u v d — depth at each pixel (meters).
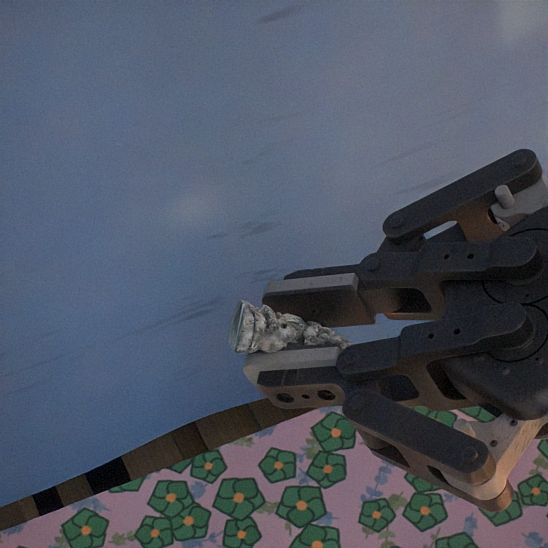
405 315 0.569
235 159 0.632
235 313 0.574
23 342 0.668
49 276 0.644
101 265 0.653
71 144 0.593
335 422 0.766
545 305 0.518
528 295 0.523
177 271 0.677
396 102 0.642
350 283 0.561
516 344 0.511
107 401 0.726
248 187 0.647
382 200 0.686
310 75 0.609
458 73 0.644
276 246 0.683
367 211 0.688
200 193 0.642
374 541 0.727
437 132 0.666
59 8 0.541
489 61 0.646
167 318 0.700
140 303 0.683
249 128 0.620
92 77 0.571
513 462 0.504
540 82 0.674
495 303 0.527
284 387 0.552
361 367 0.535
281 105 0.615
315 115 0.627
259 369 0.560
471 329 0.518
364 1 0.592
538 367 0.505
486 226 0.569
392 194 0.686
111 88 0.579
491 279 0.533
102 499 0.750
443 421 0.762
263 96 0.608
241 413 1.134
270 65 0.596
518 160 0.559
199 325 0.713
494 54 0.645
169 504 0.746
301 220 0.675
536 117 0.690
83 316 0.672
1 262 0.626
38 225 0.618
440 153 0.677
